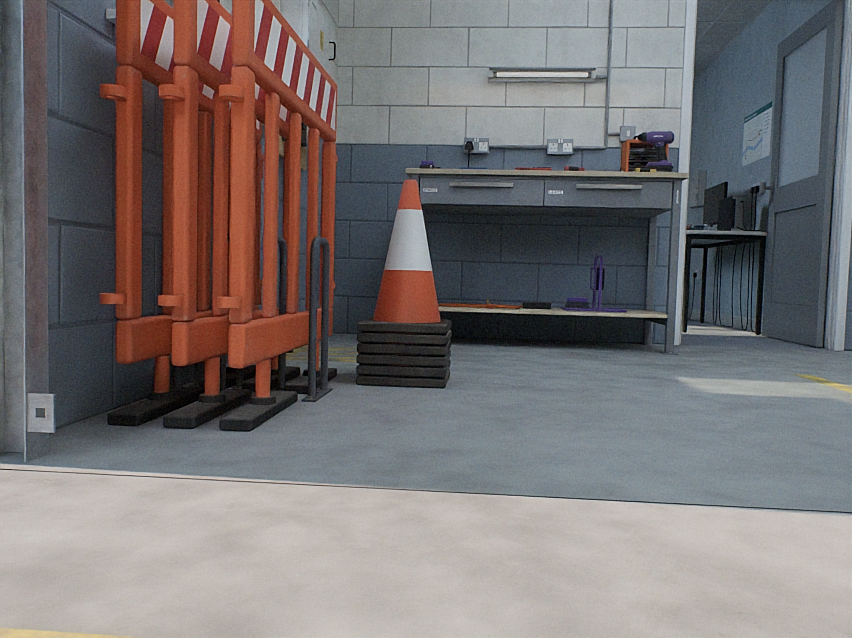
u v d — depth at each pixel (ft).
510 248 13.904
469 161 13.871
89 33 5.426
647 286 13.528
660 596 2.696
